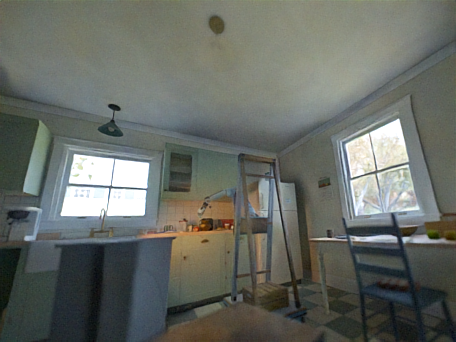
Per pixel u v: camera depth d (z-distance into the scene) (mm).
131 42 1579
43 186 2124
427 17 1511
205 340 782
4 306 1579
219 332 837
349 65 1928
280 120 2846
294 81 2099
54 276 1619
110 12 1360
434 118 1853
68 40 1536
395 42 1707
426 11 1467
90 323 1120
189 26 1481
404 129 2073
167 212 2737
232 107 2485
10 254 1773
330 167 2913
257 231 2145
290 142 3603
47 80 1908
